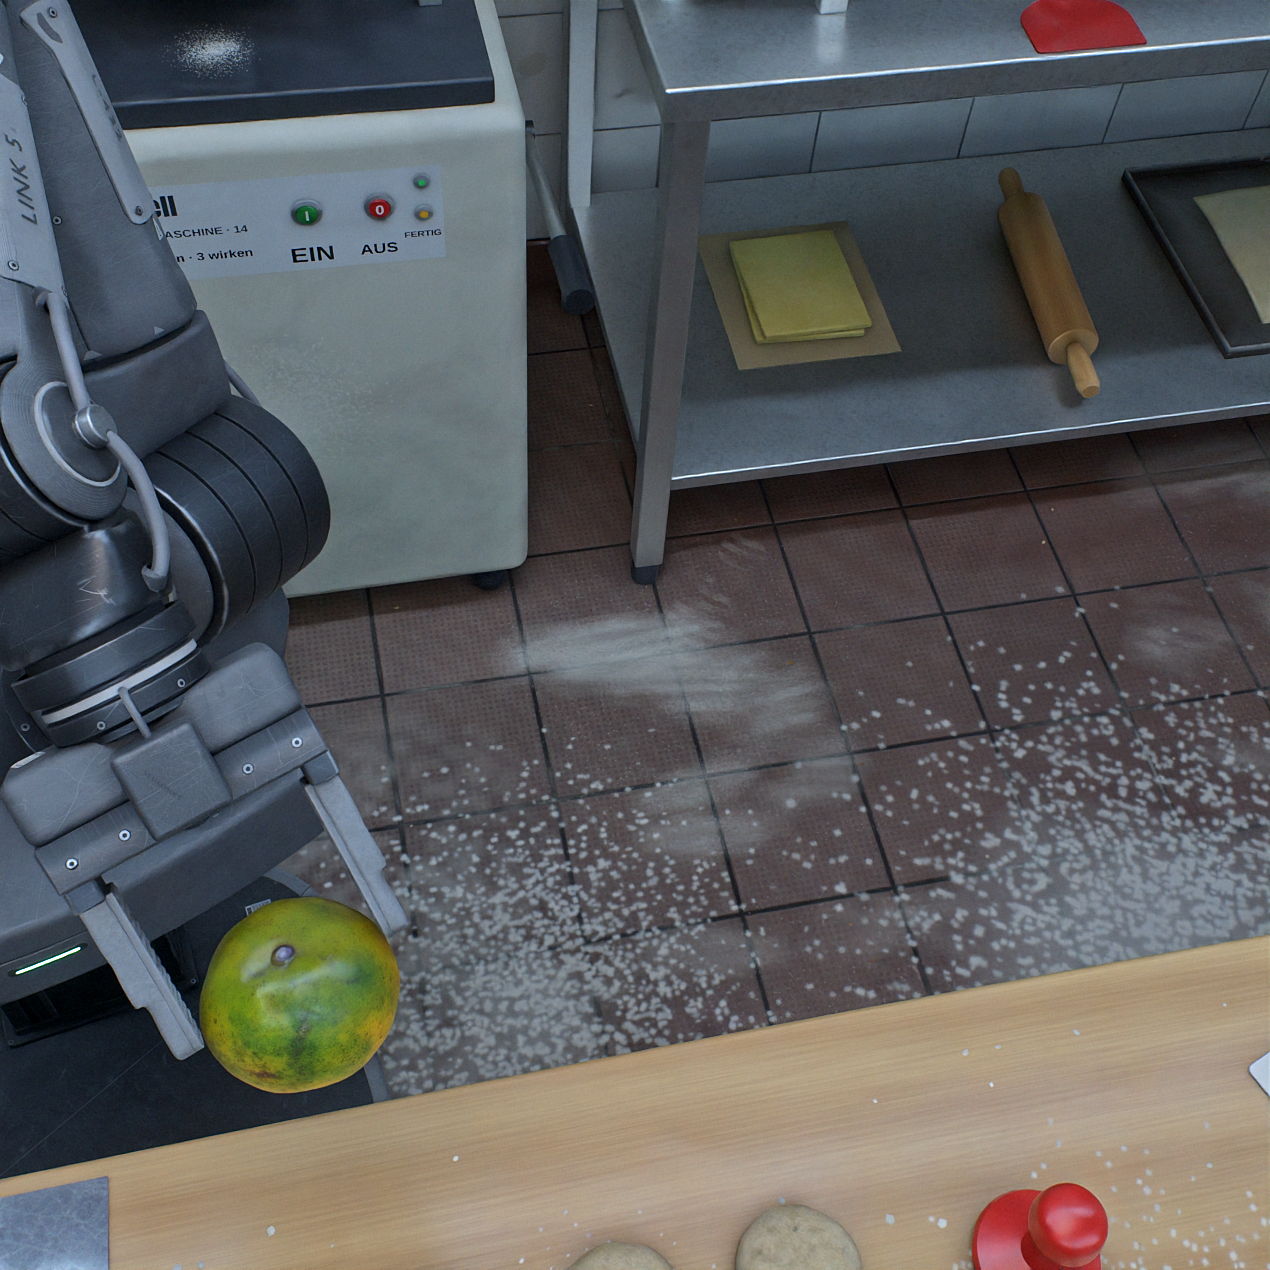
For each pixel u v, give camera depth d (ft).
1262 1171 3.085
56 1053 5.208
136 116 4.944
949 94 5.382
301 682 7.050
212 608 2.647
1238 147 8.524
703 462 6.998
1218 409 7.393
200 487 2.611
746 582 7.533
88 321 2.488
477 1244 2.911
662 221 5.734
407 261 5.542
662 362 6.274
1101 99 8.412
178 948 5.371
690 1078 3.112
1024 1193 2.961
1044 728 7.165
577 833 6.703
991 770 7.017
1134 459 8.154
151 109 4.935
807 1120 3.080
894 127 8.255
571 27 7.094
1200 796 7.011
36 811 1.958
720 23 5.347
